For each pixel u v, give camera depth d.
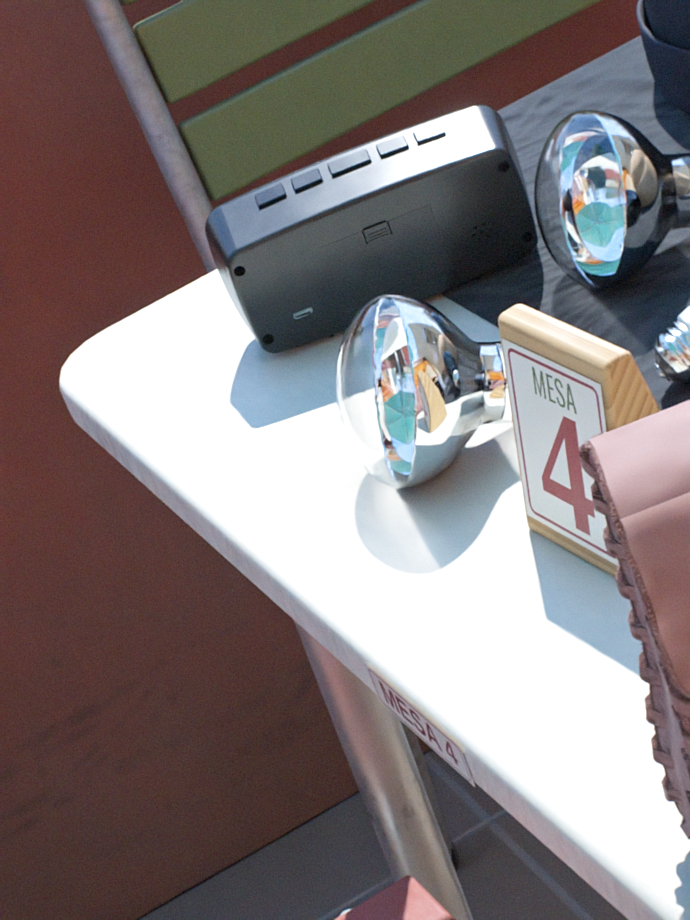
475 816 2.014
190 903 2.035
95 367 1.205
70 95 1.761
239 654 1.988
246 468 1.075
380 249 1.126
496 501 0.990
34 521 1.868
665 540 0.670
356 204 1.111
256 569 1.016
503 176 1.118
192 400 1.144
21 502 1.858
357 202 1.110
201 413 1.131
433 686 0.899
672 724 0.724
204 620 1.963
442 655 0.913
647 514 0.672
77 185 1.787
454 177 1.113
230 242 1.118
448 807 2.035
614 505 0.674
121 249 1.820
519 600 0.927
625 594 0.738
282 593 0.996
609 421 0.882
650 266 1.111
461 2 1.694
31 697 1.920
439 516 0.994
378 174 1.117
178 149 1.630
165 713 1.978
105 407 1.166
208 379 1.156
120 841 2.003
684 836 0.788
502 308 1.122
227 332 1.191
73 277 1.812
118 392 1.175
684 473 0.675
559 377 0.900
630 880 0.780
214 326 1.201
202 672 1.979
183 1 1.622
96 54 1.758
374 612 0.951
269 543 1.017
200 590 1.952
